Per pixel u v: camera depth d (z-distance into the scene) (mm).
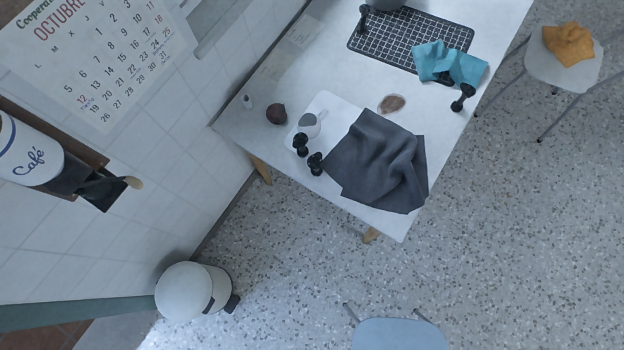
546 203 1860
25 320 916
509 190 1887
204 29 972
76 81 689
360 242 1809
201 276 1404
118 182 832
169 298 1368
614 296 1703
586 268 1748
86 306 1133
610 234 1801
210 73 1070
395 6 1321
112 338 1678
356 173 1120
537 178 1907
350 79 1249
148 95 887
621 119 2015
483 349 1636
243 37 1125
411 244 1801
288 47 1299
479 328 1666
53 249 878
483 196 1879
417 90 1229
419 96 1221
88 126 775
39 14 570
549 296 1708
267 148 1166
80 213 895
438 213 1852
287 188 1912
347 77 1252
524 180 1904
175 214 1349
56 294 978
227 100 1243
